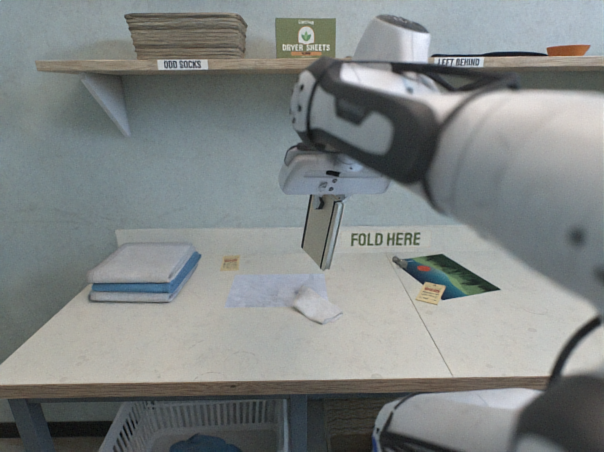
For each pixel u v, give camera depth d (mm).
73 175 1354
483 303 1091
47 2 1169
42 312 1546
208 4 1176
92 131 1303
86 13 1181
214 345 920
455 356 873
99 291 1109
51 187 1368
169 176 1359
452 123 257
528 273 1268
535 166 206
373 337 944
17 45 1209
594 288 187
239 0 1173
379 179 656
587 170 183
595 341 920
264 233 1417
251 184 1372
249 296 1141
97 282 1085
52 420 1742
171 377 817
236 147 1327
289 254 1438
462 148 251
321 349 902
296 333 963
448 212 284
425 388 816
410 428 423
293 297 1133
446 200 272
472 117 250
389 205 1406
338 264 1350
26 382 807
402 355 878
